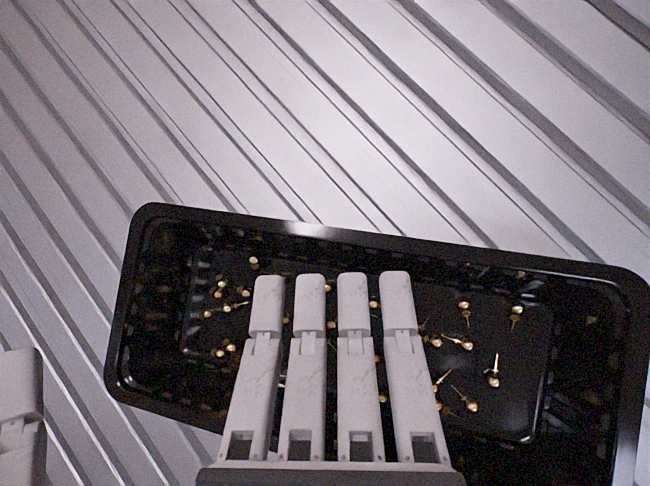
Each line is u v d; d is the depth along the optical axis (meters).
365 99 0.220
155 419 0.254
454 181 0.206
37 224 0.287
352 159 0.221
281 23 0.236
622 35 0.186
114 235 0.267
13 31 0.299
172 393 0.204
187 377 0.218
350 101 0.224
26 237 0.289
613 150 0.186
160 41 0.275
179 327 0.242
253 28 0.241
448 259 0.165
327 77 0.228
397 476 0.092
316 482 0.092
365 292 0.159
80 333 0.283
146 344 0.222
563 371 0.176
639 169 0.183
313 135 0.228
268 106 0.250
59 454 0.275
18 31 0.297
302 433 0.119
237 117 0.243
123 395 0.203
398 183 0.214
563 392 0.174
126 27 0.269
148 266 0.215
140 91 0.278
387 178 0.215
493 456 0.179
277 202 0.234
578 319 0.172
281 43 0.248
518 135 0.197
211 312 0.235
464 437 0.190
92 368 0.270
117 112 0.269
